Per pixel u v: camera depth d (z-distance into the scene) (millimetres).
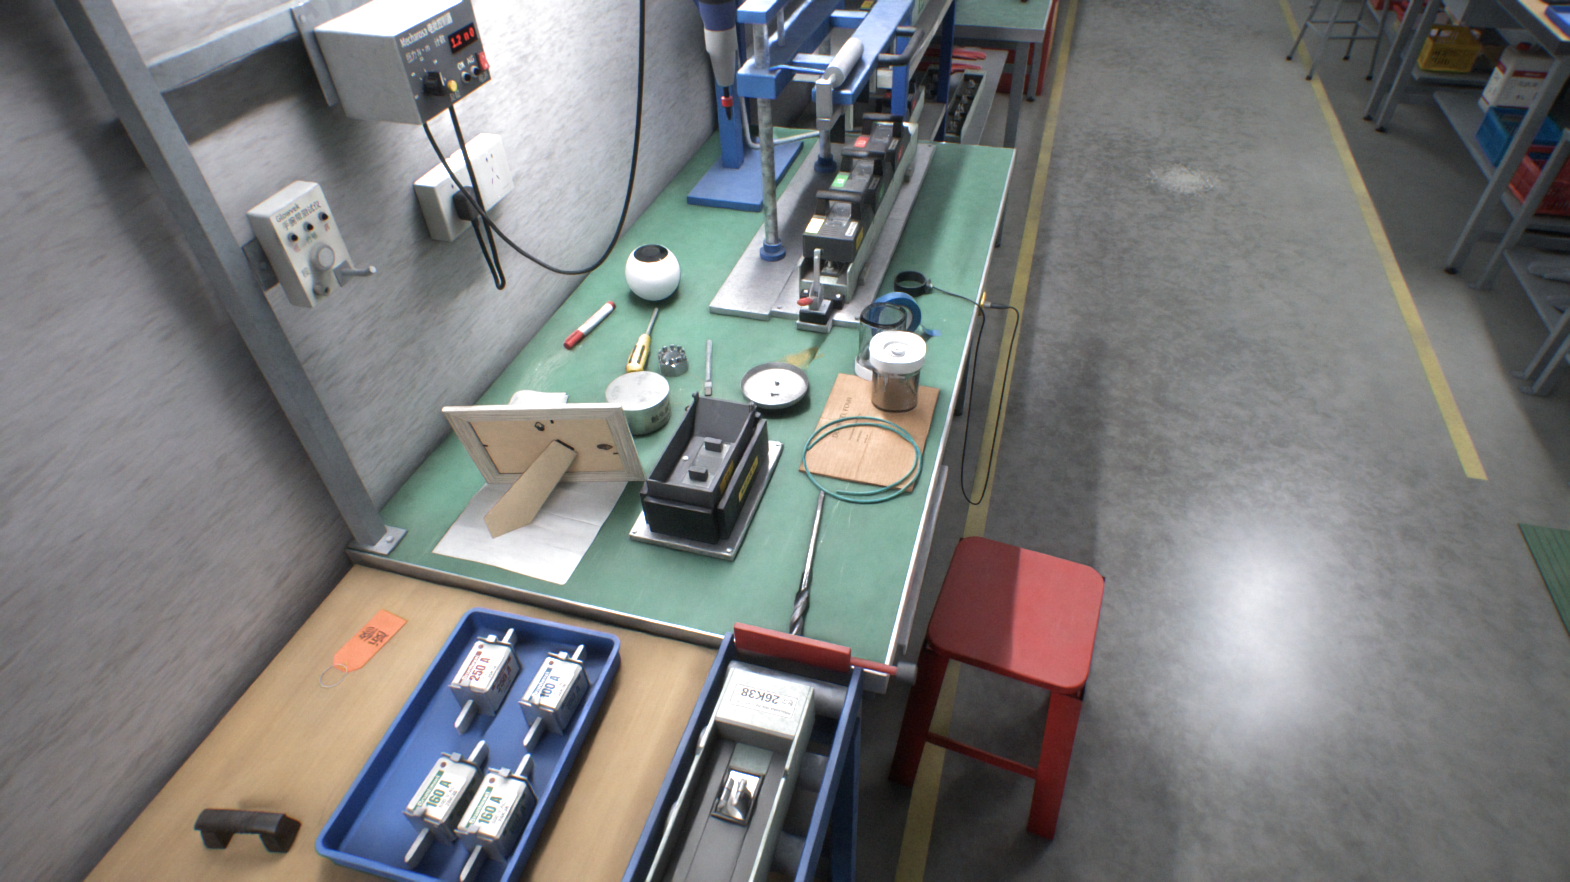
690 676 1038
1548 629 1969
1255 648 1951
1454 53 4127
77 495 824
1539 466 2356
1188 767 1747
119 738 907
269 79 948
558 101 1500
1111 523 2241
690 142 2074
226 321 947
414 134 1176
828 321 1524
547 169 1502
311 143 1016
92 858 901
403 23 944
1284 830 1650
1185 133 4031
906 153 1900
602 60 1619
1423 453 2405
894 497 1223
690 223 1838
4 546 770
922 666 1492
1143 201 3545
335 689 1036
